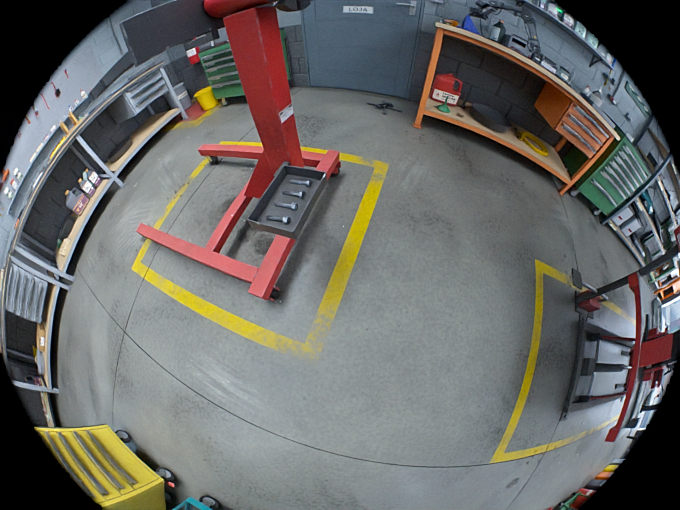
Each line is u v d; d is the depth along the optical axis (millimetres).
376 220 990
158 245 968
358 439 637
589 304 679
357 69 1339
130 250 964
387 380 732
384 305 843
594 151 578
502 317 803
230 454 582
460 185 1087
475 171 1143
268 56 250
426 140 1247
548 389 628
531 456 464
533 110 970
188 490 422
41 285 473
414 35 848
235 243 957
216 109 1574
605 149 530
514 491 353
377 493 510
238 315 830
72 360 617
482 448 562
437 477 524
